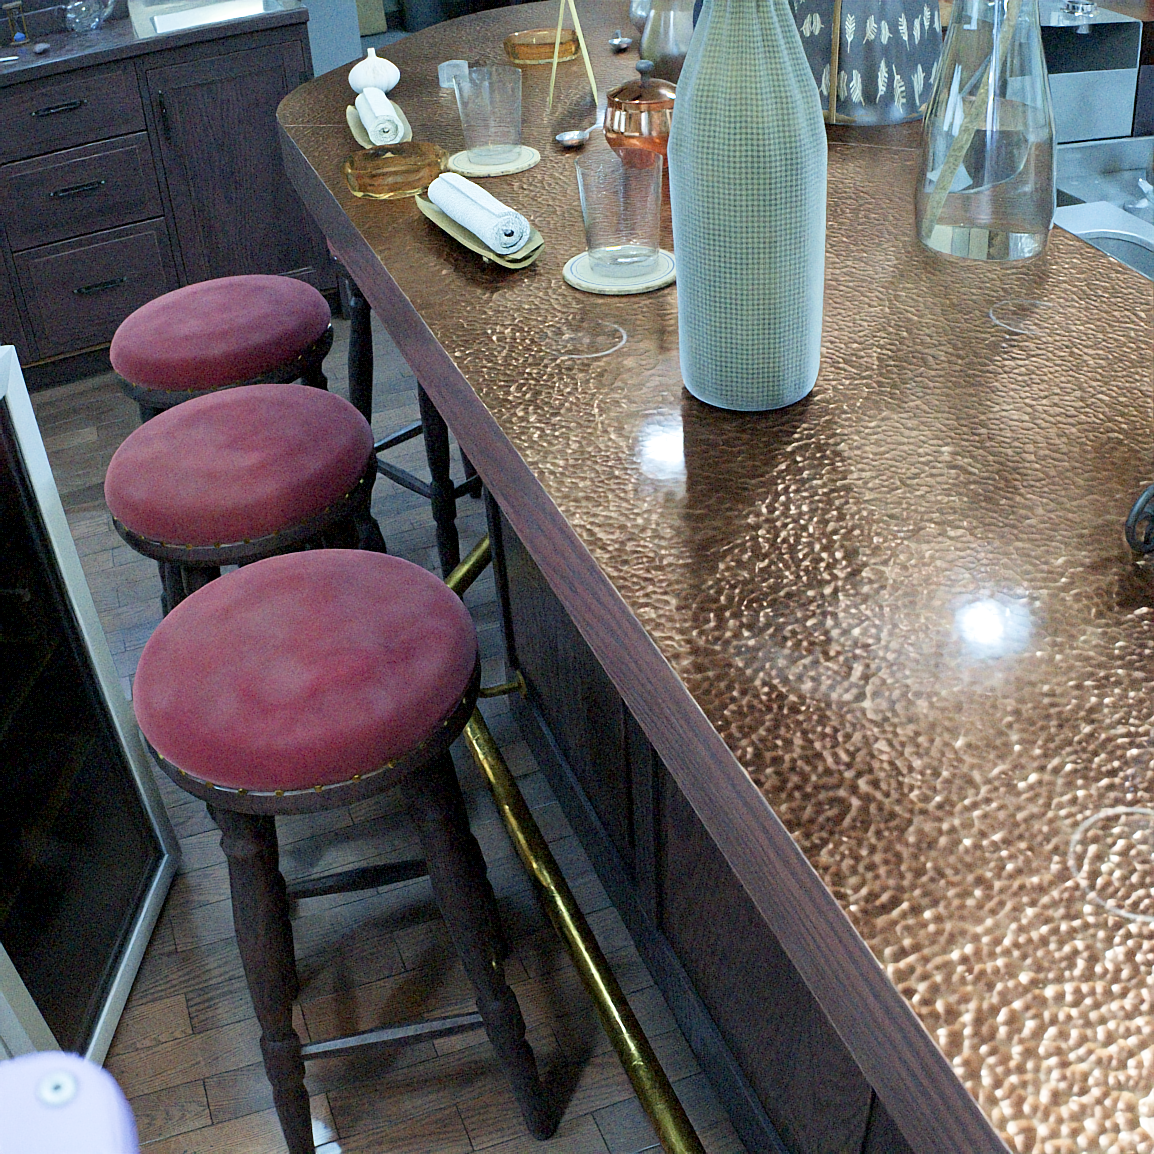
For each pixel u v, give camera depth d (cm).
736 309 74.6
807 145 69.5
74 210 303.6
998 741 54.9
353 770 110.4
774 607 63.4
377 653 116.6
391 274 101.0
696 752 60.0
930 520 68.7
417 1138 153.2
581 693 168.5
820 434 76.6
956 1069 42.2
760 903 56.9
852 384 81.4
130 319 185.5
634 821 158.7
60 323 318.4
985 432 75.8
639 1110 154.8
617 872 173.9
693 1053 161.0
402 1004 169.9
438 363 92.0
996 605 62.4
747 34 66.3
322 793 111.0
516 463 77.9
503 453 80.4
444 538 228.5
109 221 308.8
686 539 68.6
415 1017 168.0
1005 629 60.9
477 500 268.9
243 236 324.9
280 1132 154.4
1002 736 55.1
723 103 67.8
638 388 82.5
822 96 128.2
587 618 72.0
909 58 125.1
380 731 110.9
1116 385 80.0
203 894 187.2
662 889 159.0
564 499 72.5
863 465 73.5
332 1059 163.2
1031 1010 43.8
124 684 227.9
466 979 172.7
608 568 66.9
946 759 54.3
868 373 82.5
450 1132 153.7
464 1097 157.7
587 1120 154.1
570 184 115.8
